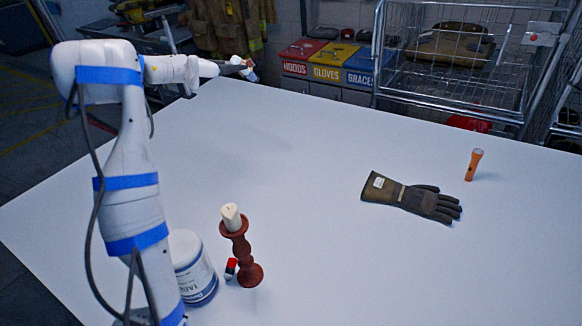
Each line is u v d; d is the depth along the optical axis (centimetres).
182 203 112.5
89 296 87.9
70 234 106.2
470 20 183.8
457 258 86.2
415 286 81.4
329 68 200.9
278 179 117.4
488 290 78.8
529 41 112.9
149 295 44.3
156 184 48.7
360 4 220.2
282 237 97.1
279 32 271.3
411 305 77.8
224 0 199.2
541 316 73.1
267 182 116.8
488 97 209.7
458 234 92.0
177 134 147.9
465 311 75.5
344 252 91.0
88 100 45.1
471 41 168.9
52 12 500.0
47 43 555.1
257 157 128.8
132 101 45.2
